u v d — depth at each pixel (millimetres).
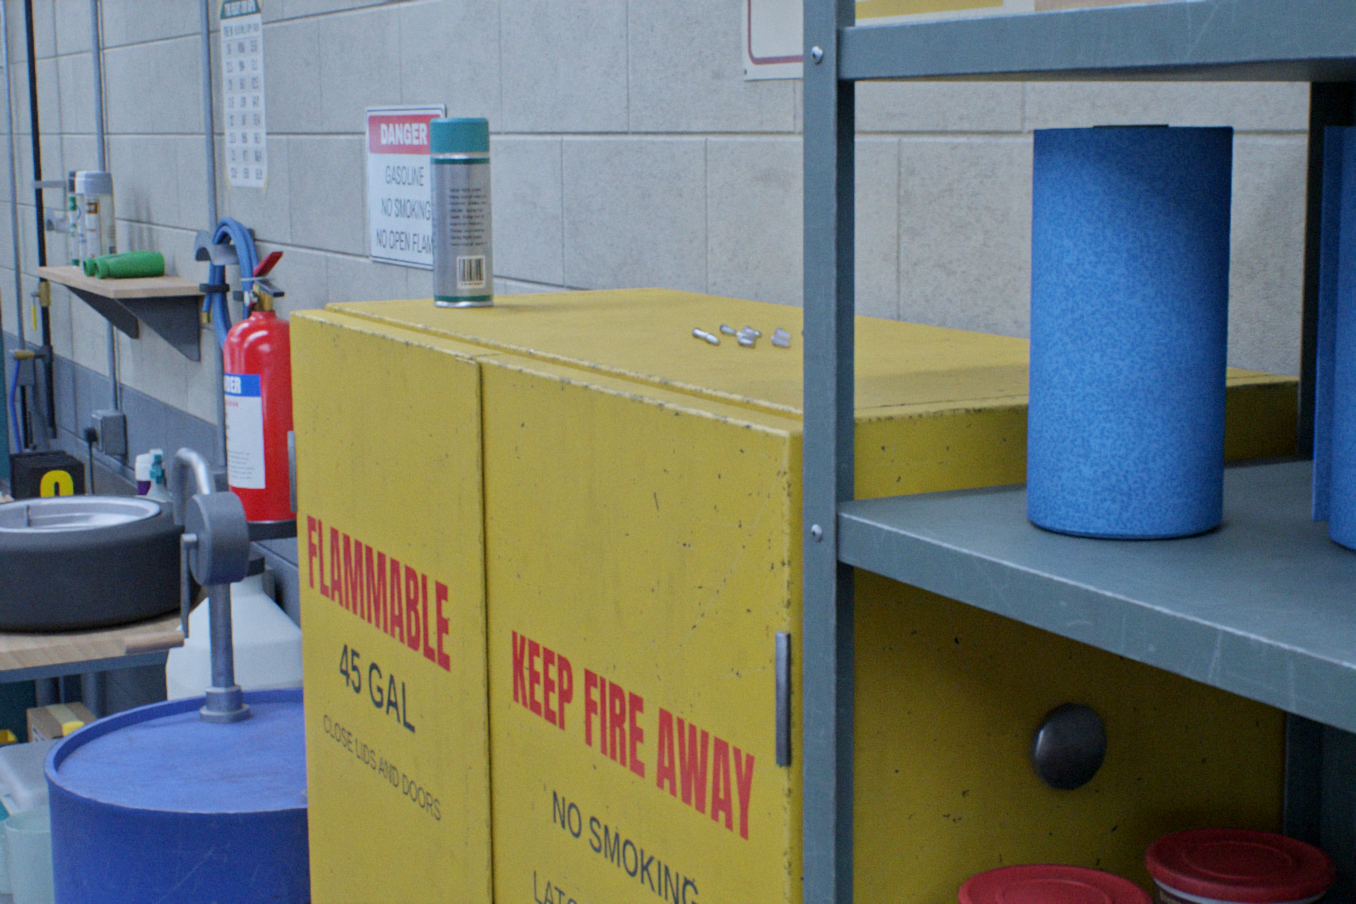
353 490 2190
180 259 4653
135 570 4052
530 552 1785
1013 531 1275
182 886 2640
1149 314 1216
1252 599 1089
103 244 4843
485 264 2285
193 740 2985
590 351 1835
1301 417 1559
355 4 3506
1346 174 1189
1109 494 1235
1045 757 1507
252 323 3729
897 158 2112
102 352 5429
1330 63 998
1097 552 1211
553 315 2184
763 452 1416
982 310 2004
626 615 1626
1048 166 1237
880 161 2139
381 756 2177
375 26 3428
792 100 2283
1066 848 1540
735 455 1451
